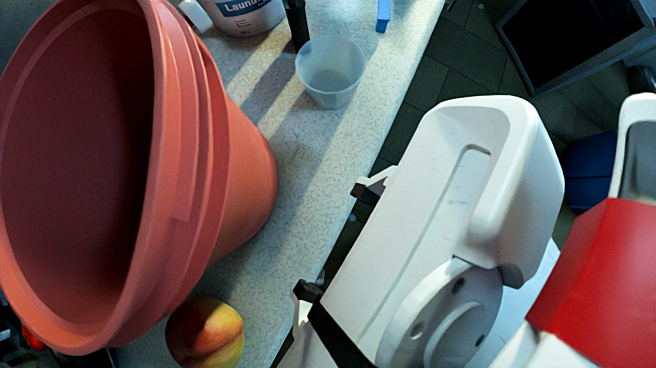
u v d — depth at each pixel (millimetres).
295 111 263
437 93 1177
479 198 78
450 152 107
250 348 249
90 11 81
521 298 307
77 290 101
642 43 446
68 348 56
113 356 222
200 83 79
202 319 192
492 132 89
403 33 267
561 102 1166
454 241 84
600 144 870
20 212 92
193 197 77
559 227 1126
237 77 267
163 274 76
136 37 110
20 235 87
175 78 72
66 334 66
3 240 73
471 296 78
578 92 1168
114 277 133
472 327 79
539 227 78
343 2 270
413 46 266
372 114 262
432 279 73
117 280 132
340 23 269
